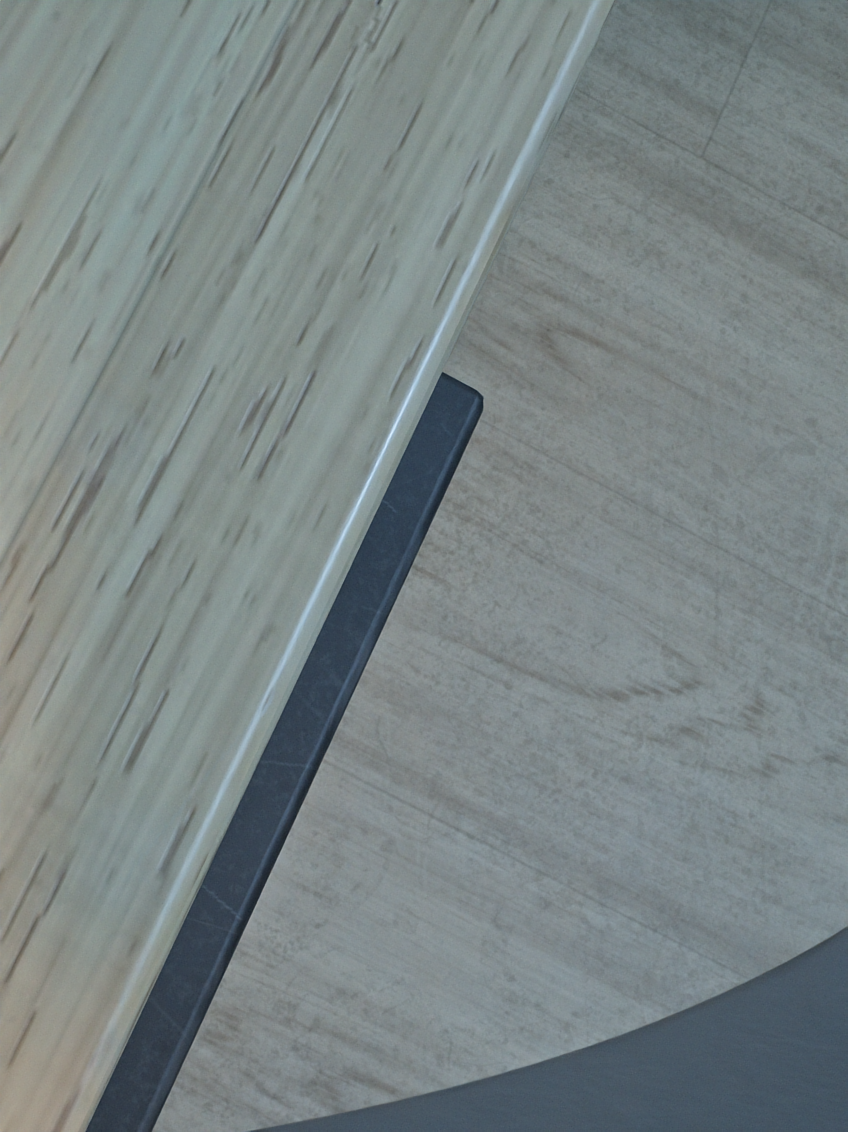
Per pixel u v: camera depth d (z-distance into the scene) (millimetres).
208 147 303
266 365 297
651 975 1275
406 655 1285
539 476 1331
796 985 65
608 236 1380
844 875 1317
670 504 1347
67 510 286
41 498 286
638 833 1293
